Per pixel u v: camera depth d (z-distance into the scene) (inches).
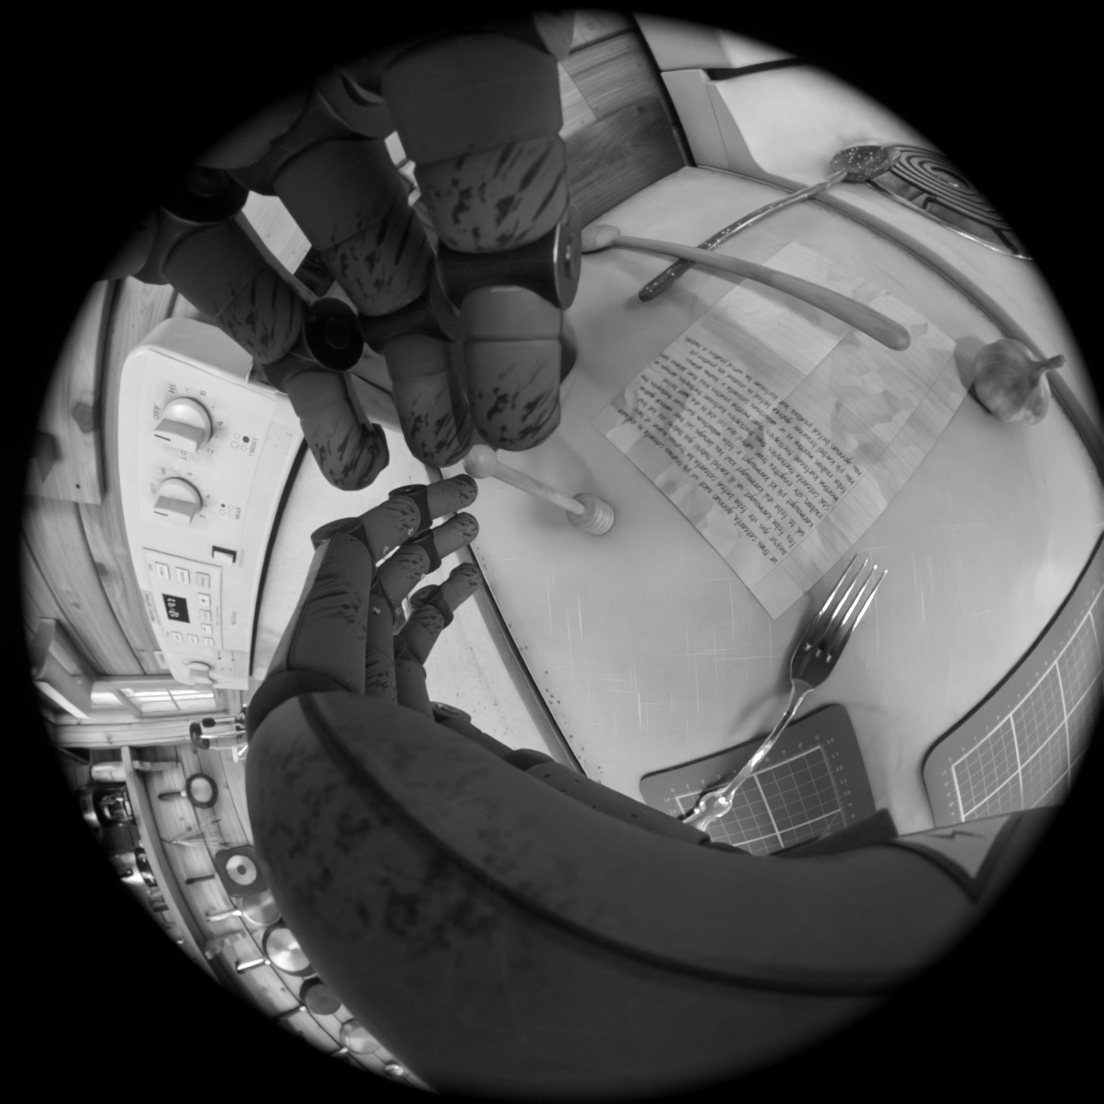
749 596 5.90
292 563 12.79
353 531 2.59
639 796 6.54
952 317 2.81
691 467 6.67
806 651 5.10
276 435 7.19
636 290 7.61
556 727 8.12
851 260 4.21
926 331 3.41
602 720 7.25
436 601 4.45
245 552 9.56
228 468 6.75
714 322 6.42
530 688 8.42
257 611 14.10
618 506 7.51
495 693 8.32
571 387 8.46
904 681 3.93
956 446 3.40
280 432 7.21
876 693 4.25
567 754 7.72
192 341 3.67
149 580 6.56
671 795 6.06
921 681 3.70
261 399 6.02
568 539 8.11
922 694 3.64
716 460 6.39
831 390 5.03
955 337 2.91
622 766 6.86
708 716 6.04
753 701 5.61
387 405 6.18
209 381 4.46
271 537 11.22
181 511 5.75
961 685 3.09
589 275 8.55
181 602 8.58
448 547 4.71
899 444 4.23
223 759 31.80
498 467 4.28
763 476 5.86
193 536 7.31
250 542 9.41
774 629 5.58
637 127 4.76
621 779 6.82
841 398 4.91
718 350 6.38
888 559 4.41
